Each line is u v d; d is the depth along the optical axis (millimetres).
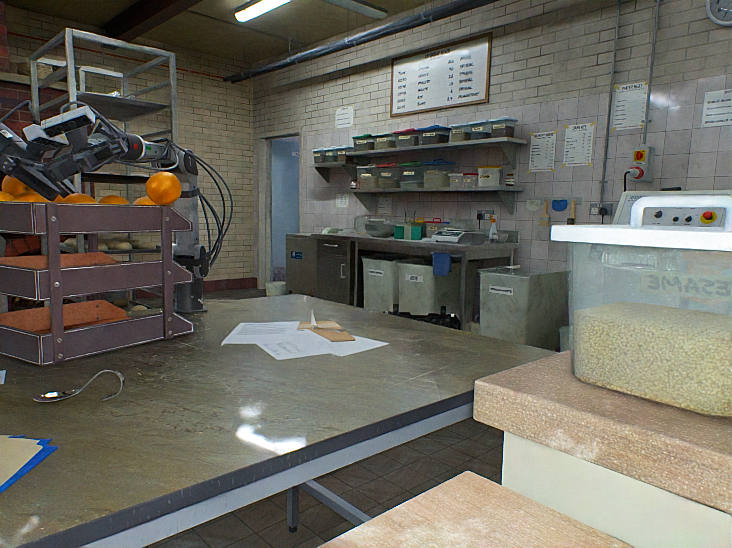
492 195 4603
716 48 3376
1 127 1067
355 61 5738
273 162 7326
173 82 2603
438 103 4947
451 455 2517
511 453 523
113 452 641
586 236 489
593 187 3971
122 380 807
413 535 430
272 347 1124
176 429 708
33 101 2769
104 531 515
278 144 7347
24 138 4223
